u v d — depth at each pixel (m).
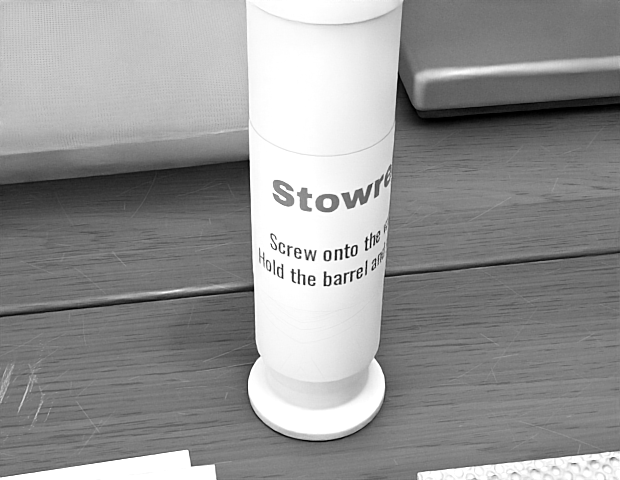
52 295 0.576
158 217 0.626
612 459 0.453
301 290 0.461
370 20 0.389
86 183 0.646
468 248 0.620
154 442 0.509
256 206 0.451
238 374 0.542
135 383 0.534
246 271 0.597
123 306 0.573
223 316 0.571
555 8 0.739
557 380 0.550
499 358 0.559
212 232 0.619
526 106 0.707
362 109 0.411
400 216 0.638
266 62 0.402
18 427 0.511
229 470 0.499
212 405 0.527
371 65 0.401
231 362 0.548
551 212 0.648
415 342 0.564
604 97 0.715
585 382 0.550
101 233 0.614
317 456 0.508
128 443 0.508
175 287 0.585
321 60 0.393
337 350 0.484
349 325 0.478
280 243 0.450
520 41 0.705
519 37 0.708
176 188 0.647
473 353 0.561
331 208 0.434
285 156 0.422
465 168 0.675
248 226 0.625
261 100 0.415
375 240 0.458
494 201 0.652
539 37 0.710
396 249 0.616
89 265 0.594
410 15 0.722
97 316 0.566
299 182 0.427
